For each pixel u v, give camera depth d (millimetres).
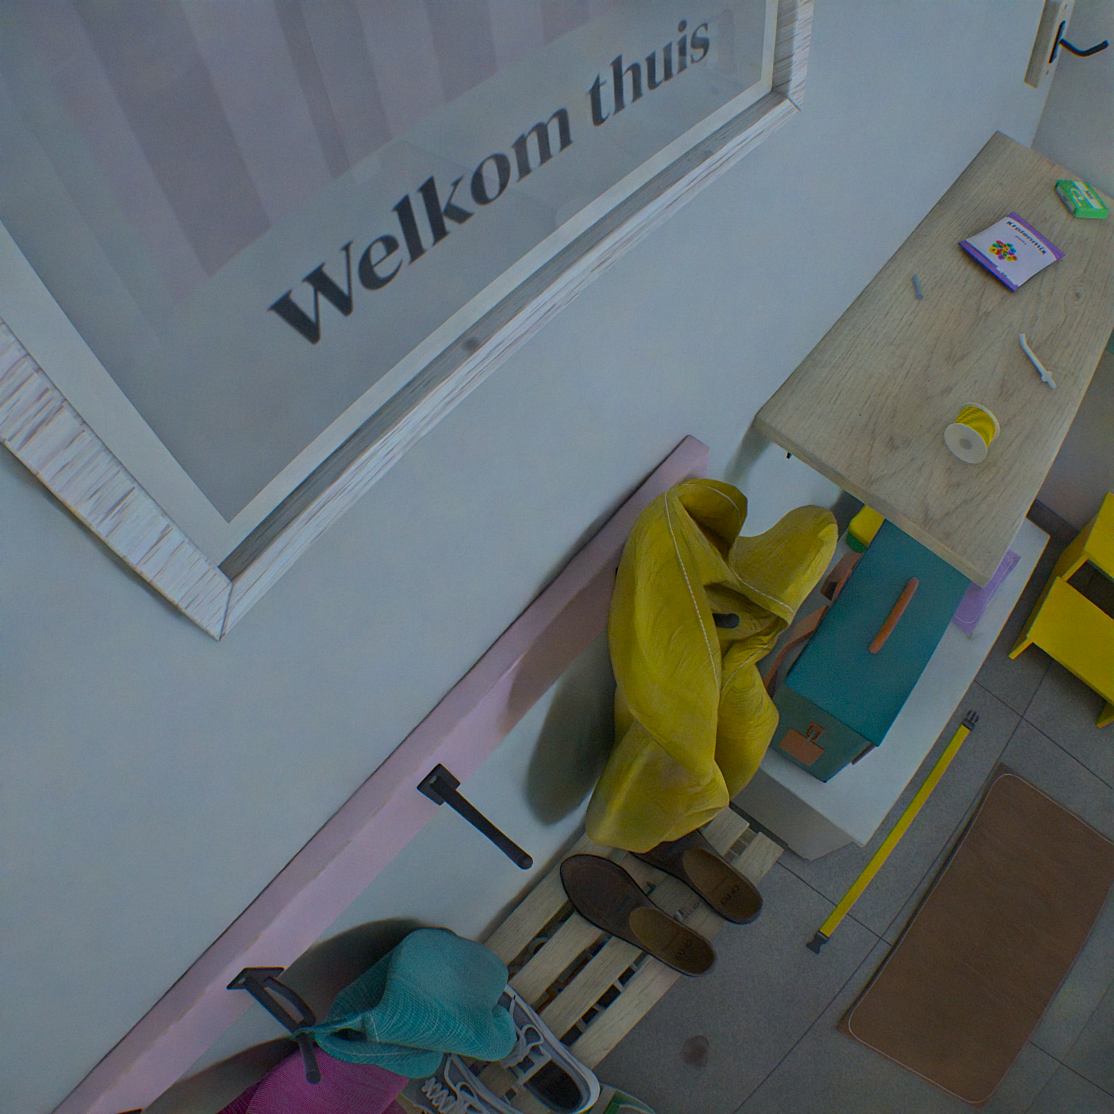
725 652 643
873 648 1016
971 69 625
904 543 1088
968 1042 1360
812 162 464
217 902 416
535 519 458
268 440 242
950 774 1643
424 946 692
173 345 191
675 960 1158
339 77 177
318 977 671
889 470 651
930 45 503
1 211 128
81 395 175
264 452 244
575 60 238
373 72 184
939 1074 1334
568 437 430
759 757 779
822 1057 1401
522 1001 1152
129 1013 401
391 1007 539
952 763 1653
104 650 243
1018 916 1472
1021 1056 1324
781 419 680
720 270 454
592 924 1213
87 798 273
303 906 470
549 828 1094
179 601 235
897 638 1029
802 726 1097
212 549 249
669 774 525
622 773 705
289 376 233
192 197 168
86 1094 388
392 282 244
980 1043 1353
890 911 1527
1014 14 643
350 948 692
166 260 173
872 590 1062
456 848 762
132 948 363
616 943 1204
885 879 1560
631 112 280
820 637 1041
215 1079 623
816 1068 1391
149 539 210
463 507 386
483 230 262
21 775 235
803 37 319
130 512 199
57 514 198
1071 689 1689
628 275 376
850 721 988
